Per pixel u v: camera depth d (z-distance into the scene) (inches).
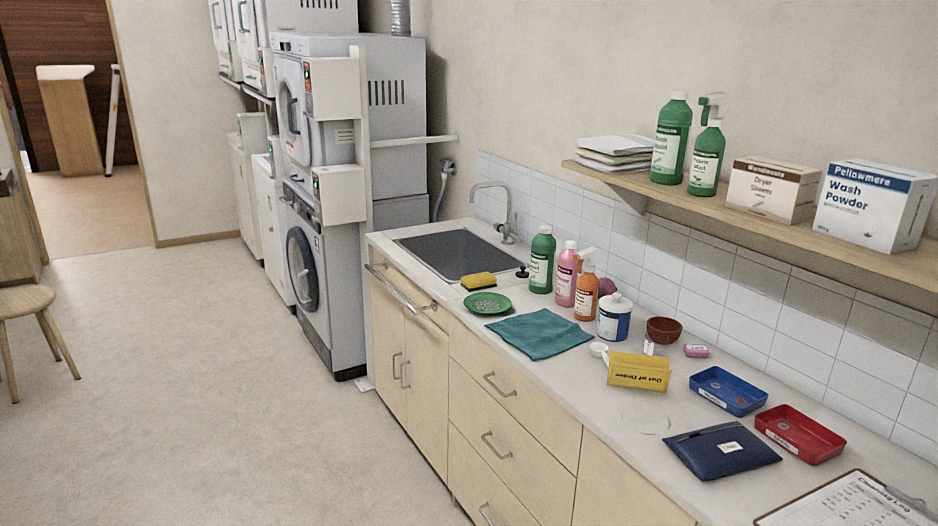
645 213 69.34
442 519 83.77
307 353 123.99
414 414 90.94
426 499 87.17
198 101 168.64
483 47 92.91
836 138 49.60
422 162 106.57
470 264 98.67
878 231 41.32
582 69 74.52
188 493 87.06
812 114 50.95
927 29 42.80
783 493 44.09
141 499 85.76
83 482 88.55
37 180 243.05
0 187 140.33
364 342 114.44
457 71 101.10
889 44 45.04
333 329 109.91
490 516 73.88
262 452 95.62
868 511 42.44
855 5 46.56
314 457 94.85
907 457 48.18
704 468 44.96
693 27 59.56
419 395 87.61
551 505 60.69
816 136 51.00
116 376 114.41
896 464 47.37
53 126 238.15
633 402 54.23
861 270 49.79
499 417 67.04
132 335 129.01
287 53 100.77
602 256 77.22
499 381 65.51
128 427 100.50
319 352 118.59
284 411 105.66
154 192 171.04
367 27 131.28
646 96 66.39
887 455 48.35
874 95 46.55
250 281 156.64
